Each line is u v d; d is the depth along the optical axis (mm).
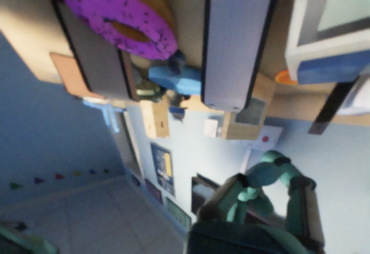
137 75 278
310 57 81
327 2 58
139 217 1829
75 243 1382
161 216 1863
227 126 251
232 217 115
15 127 1457
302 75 93
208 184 717
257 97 254
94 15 91
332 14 60
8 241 180
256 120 295
